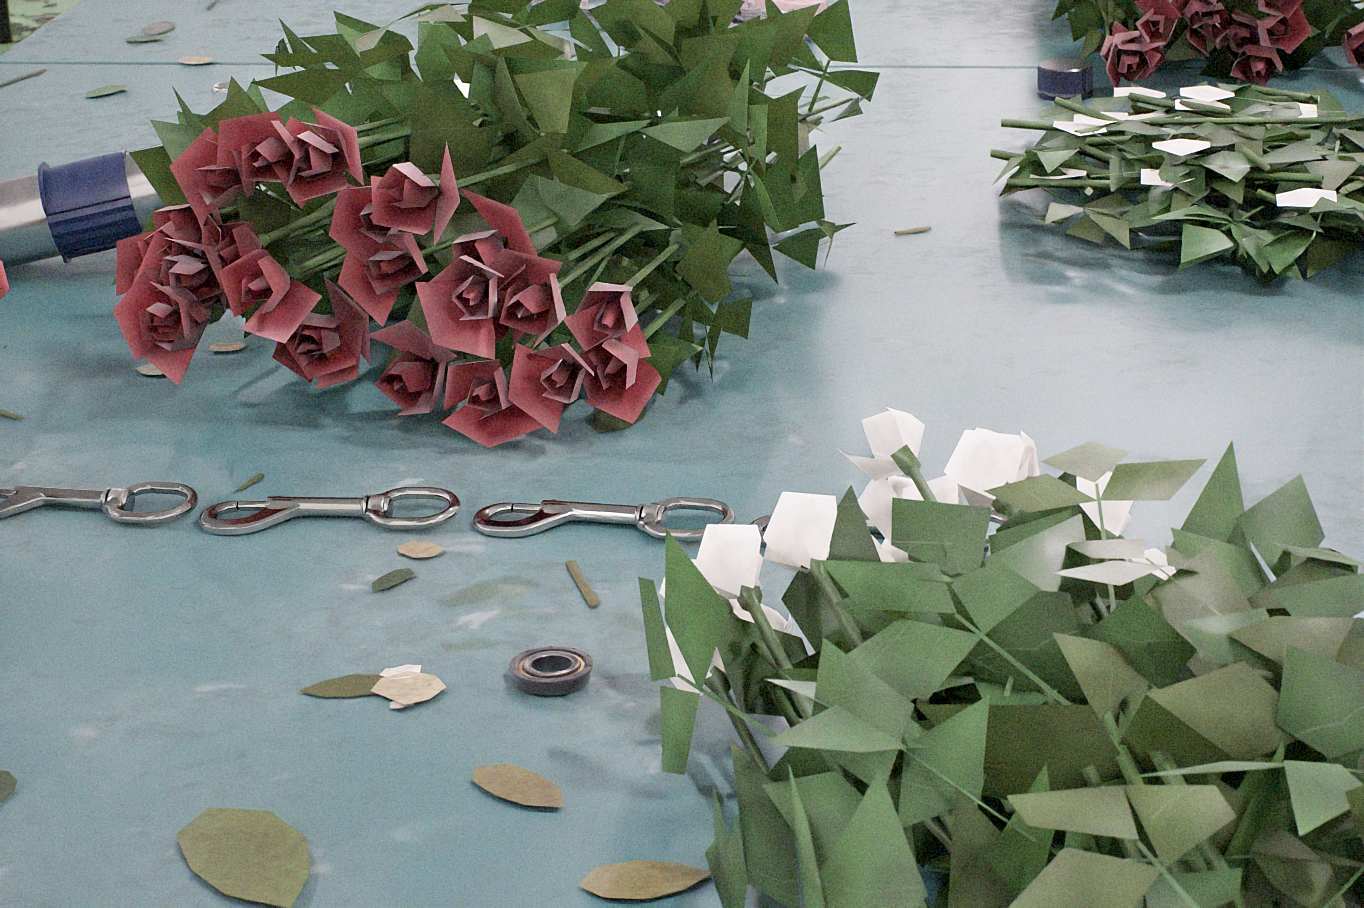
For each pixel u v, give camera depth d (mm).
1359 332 1606
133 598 1326
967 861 965
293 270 1519
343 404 1551
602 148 1609
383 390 1503
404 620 1295
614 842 1103
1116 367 1567
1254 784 930
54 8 6092
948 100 2088
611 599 1309
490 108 1599
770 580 1323
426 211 1474
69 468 1478
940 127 2022
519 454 1476
